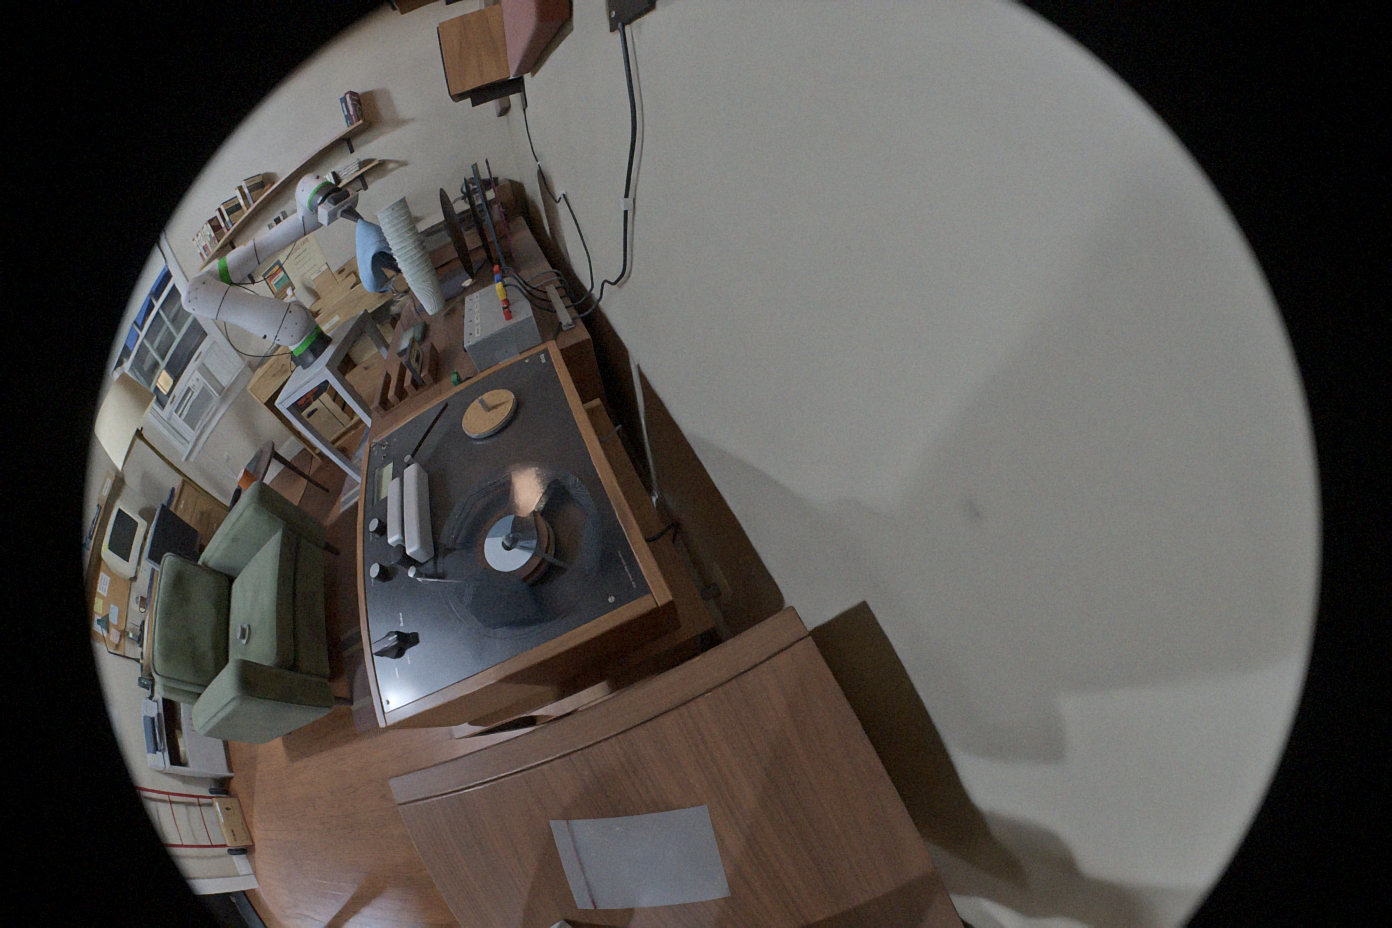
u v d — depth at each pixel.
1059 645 0.095
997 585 0.125
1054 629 0.097
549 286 0.595
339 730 0.774
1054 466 0.081
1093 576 0.075
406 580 0.303
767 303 0.191
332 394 1.123
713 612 0.922
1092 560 0.074
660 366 0.455
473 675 0.268
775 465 0.290
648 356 0.485
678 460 0.602
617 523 0.333
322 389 1.111
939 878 0.114
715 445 0.402
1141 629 0.054
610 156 0.239
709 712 0.165
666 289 0.312
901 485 0.165
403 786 0.132
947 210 0.067
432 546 0.314
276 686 0.460
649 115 0.147
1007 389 0.088
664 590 0.306
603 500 0.343
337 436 1.313
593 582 0.309
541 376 0.420
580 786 0.146
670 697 0.168
